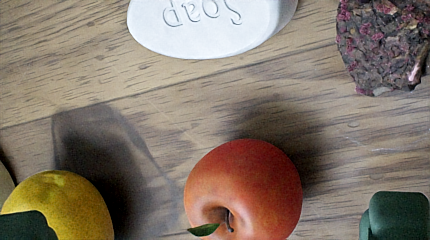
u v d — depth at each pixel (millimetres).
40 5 523
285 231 442
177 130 507
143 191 545
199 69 479
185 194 450
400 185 442
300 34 434
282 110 461
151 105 510
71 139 559
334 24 422
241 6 411
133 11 443
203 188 440
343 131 446
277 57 448
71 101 545
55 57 535
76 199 523
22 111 574
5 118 587
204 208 444
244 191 429
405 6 387
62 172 547
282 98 457
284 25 421
